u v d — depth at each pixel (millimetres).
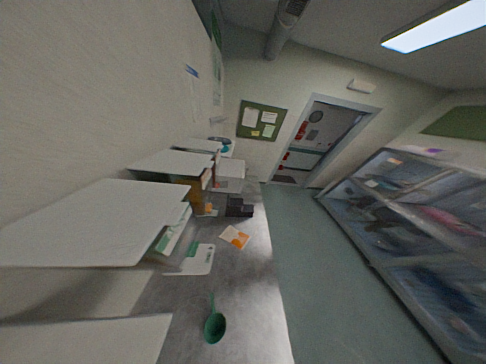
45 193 187
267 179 2690
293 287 1193
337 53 1173
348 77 1338
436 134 1515
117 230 155
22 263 115
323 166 2404
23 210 170
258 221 878
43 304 206
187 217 285
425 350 977
